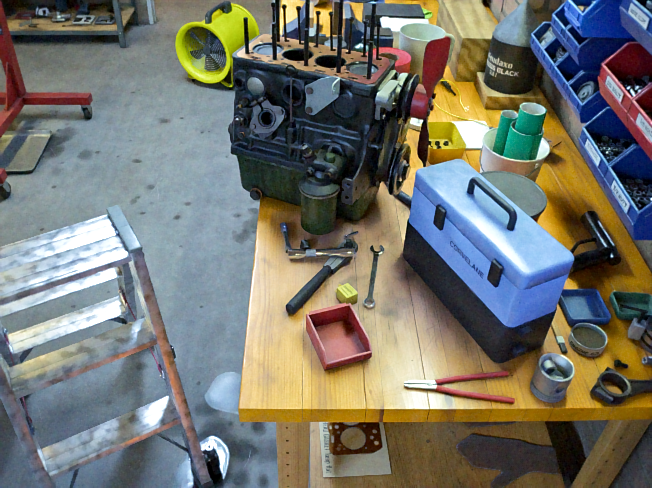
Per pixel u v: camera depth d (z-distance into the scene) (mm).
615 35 1284
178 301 2470
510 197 1326
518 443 1604
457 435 1628
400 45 1952
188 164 3216
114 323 2371
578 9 1279
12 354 1873
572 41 1368
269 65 1294
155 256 2669
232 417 2070
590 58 1346
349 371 1130
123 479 1886
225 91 3847
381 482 1521
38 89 3819
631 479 1428
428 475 1538
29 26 4230
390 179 1359
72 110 3623
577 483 1494
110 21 4287
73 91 3806
